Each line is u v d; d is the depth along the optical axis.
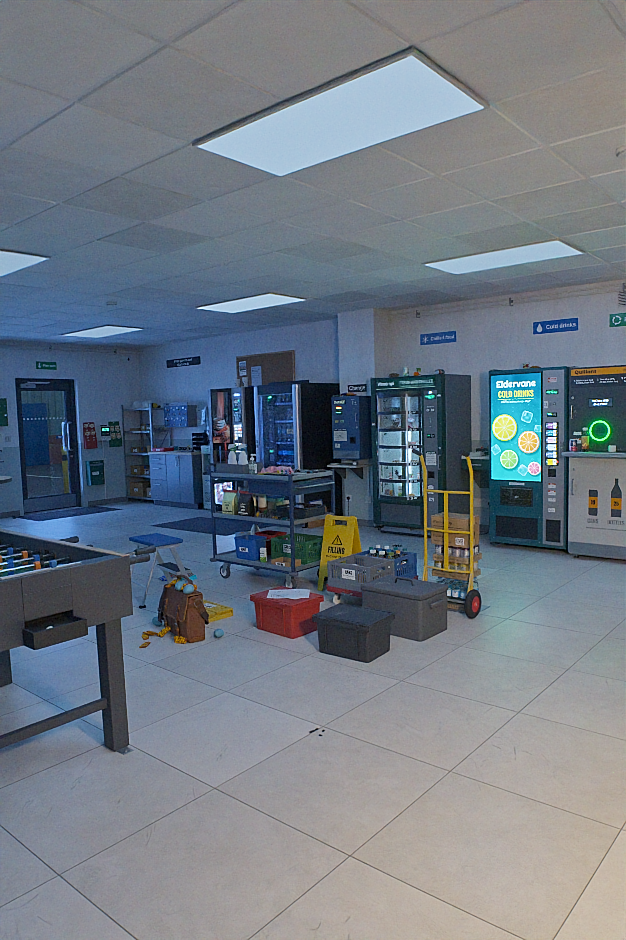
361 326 8.255
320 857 2.140
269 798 2.491
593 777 2.549
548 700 3.258
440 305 7.948
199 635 4.289
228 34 2.164
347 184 3.686
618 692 3.313
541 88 2.597
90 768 2.734
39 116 2.701
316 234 4.713
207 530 8.493
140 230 4.459
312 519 5.471
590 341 6.864
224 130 2.902
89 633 4.508
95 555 2.936
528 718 3.074
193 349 10.912
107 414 11.469
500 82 2.540
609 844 2.140
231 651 4.099
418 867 2.074
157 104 2.649
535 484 6.579
